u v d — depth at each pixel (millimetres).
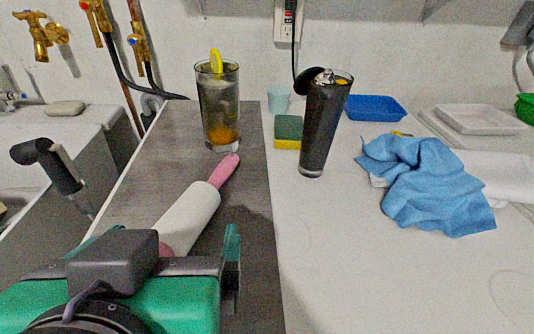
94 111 688
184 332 109
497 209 385
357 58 691
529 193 327
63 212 499
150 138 497
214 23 609
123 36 615
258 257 303
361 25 635
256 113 599
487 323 257
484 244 333
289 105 647
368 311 262
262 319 249
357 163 463
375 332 247
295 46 658
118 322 97
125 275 112
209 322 111
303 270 295
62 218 496
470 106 636
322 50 670
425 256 316
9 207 778
